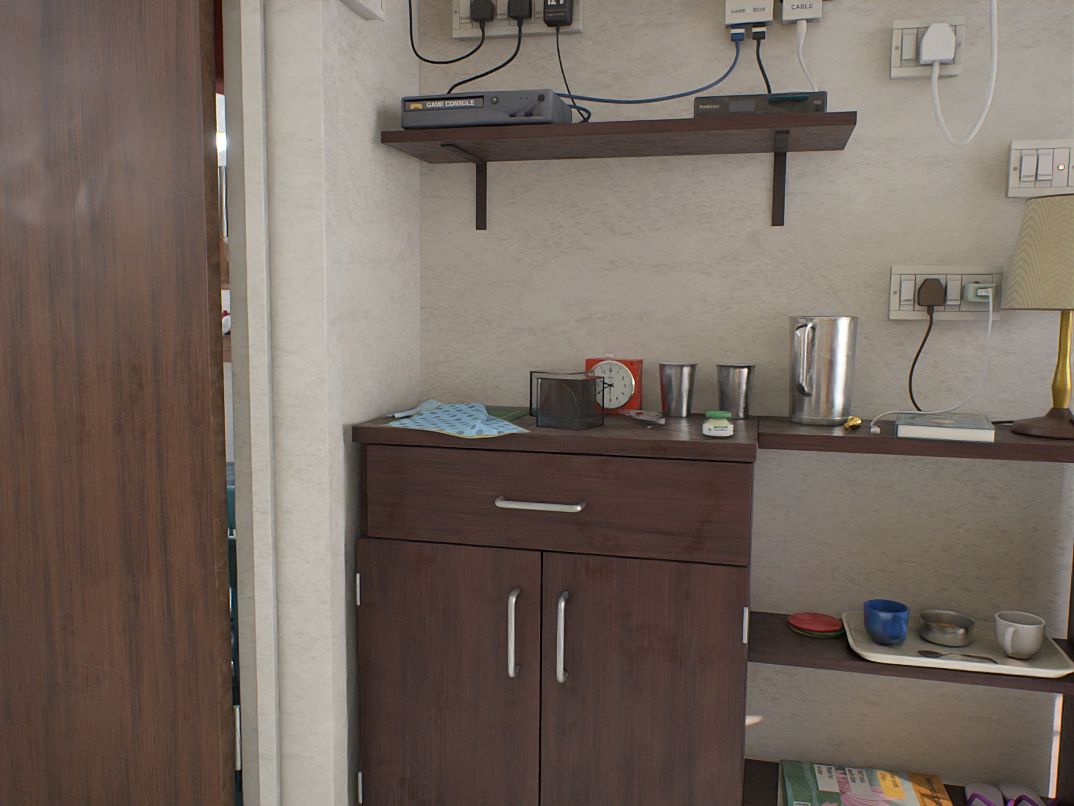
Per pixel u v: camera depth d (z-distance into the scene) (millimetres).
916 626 1510
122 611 1395
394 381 1599
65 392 1385
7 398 1418
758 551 1592
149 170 1304
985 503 1491
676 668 1303
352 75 1398
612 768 1343
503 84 1622
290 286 1305
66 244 1357
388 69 1528
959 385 1483
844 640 1453
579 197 1608
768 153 1522
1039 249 1296
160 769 1405
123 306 1339
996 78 1425
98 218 1337
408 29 1605
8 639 1466
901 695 1555
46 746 1465
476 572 1366
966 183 1451
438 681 1400
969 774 1540
